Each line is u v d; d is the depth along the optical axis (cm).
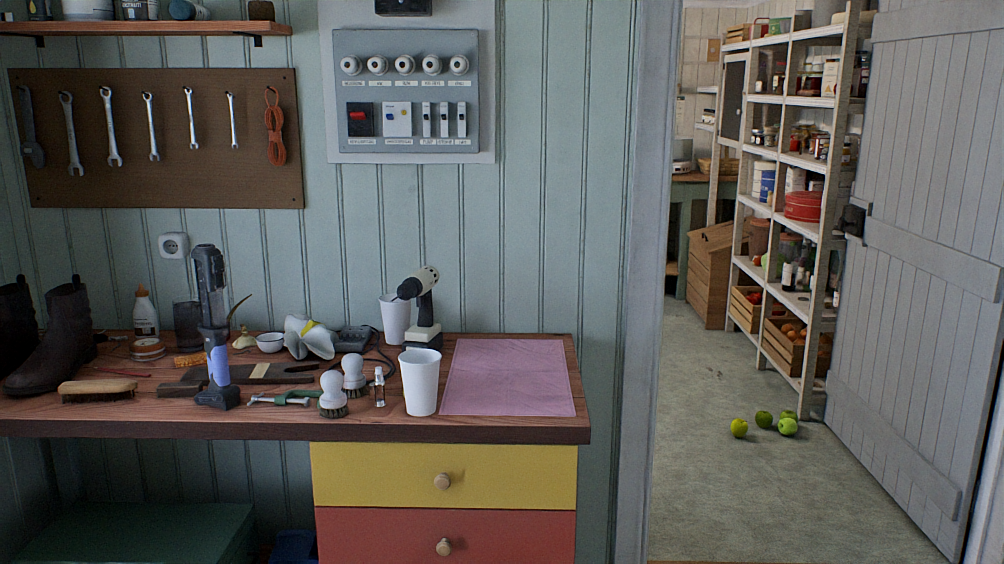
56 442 205.4
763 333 389.2
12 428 148.5
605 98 183.7
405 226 194.1
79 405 154.0
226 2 180.1
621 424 206.0
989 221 217.8
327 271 198.1
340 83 179.7
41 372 159.6
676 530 255.1
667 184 187.4
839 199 323.9
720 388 373.7
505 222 193.1
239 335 196.8
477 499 151.1
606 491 213.9
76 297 172.3
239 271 198.8
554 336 196.0
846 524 258.5
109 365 175.8
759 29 409.2
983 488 224.2
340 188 191.9
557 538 153.0
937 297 244.6
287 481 216.4
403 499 151.6
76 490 210.1
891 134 275.7
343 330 190.7
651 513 265.1
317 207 193.4
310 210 193.7
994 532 218.9
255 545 196.9
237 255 197.6
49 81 184.9
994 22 213.8
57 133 188.4
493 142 185.9
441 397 158.0
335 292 199.7
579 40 180.2
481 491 150.5
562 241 194.0
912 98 261.1
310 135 188.3
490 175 189.8
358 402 155.5
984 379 219.6
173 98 185.2
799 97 340.6
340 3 177.9
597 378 204.3
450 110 180.7
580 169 188.7
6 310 170.4
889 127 277.2
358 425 146.1
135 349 177.6
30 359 163.5
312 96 185.6
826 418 331.8
